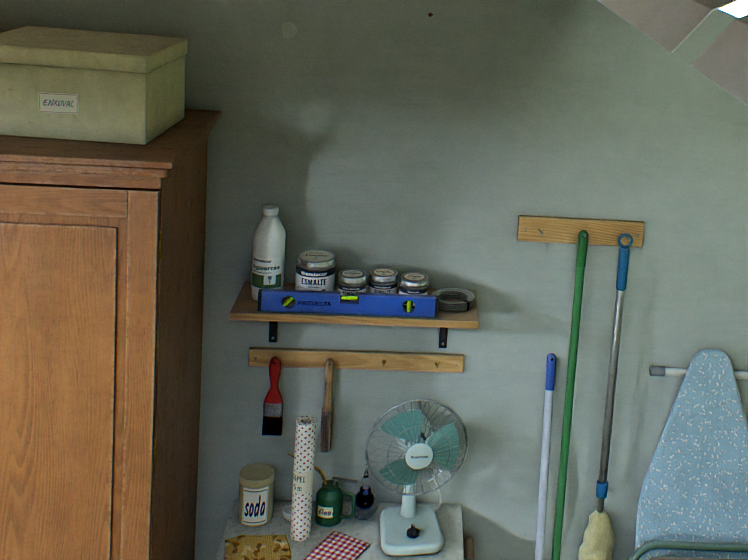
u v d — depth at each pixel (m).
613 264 3.017
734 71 0.874
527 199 2.960
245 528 2.938
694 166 2.978
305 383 3.016
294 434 3.044
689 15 1.097
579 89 2.909
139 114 2.425
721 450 3.051
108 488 2.487
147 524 2.510
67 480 2.476
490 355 3.043
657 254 3.021
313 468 2.883
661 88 2.926
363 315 2.768
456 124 2.902
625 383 3.092
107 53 2.395
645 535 3.048
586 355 3.065
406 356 3.005
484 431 3.087
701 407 3.037
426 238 2.960
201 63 2.817
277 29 2.815
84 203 2.351
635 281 3.032
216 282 2.938
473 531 3.146
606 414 3.032
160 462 2.558
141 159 2.320
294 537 2.899
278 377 2.965
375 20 2.830
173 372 2.626
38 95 2.414
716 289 3.056
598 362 3.073
